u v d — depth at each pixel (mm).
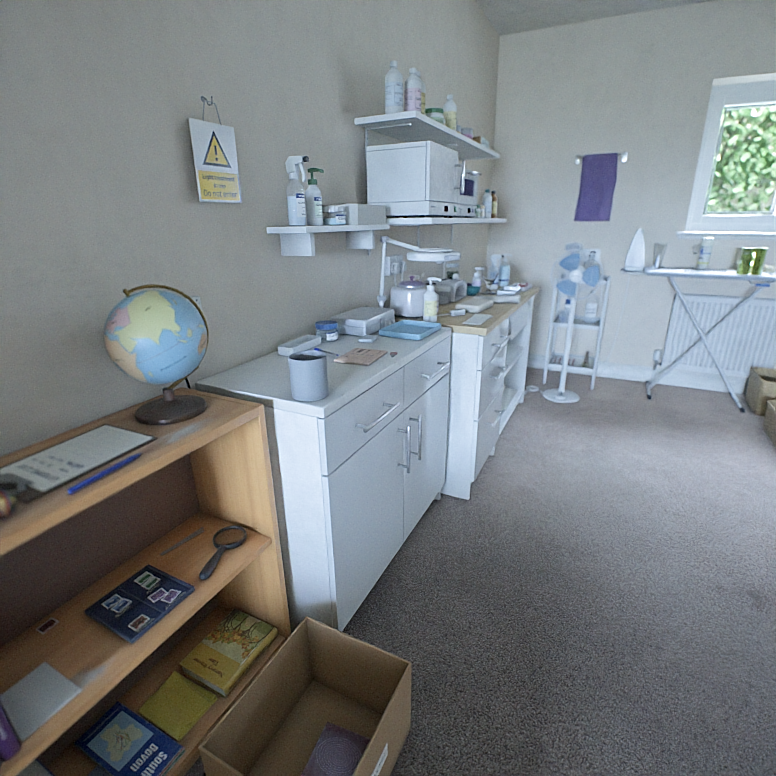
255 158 1301
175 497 1191
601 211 3127
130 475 762
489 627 1393
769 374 3015
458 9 2460
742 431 2642
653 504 1980
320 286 1688
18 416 854
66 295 900
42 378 883
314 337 1561
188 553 1107
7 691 767
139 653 844
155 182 1035
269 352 1486
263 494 1122
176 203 1093
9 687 776
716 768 1004
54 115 829
